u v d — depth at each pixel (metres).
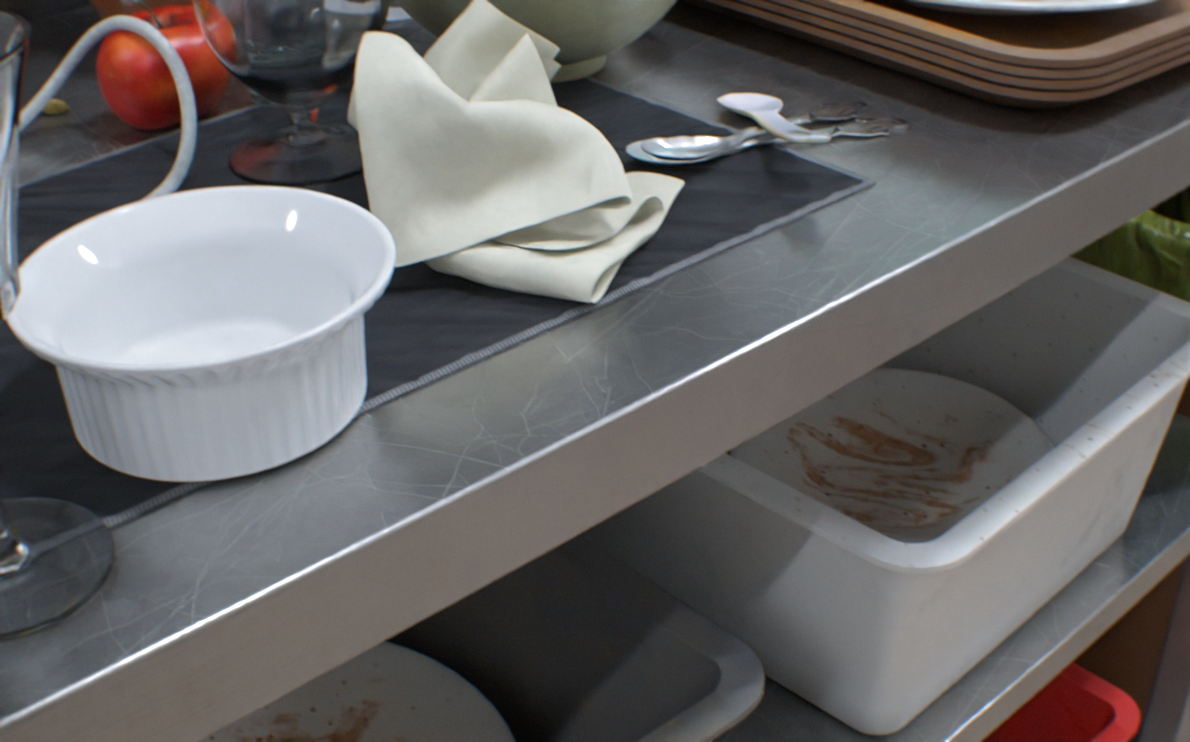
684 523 0.917
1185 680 1.237
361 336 0.496
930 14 0.809
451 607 0.869
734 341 0.540
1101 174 0.679
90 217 0.641
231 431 0.458
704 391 0.528
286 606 0.428
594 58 0.776
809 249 0.603
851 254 0.599
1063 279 1.051
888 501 1.012
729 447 0.551
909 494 1.018
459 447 0.484
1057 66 0.691
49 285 0.491
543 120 0.570
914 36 0.733
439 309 0.562
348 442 0.487
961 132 0.711
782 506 0.810
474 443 0.486
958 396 1.082
